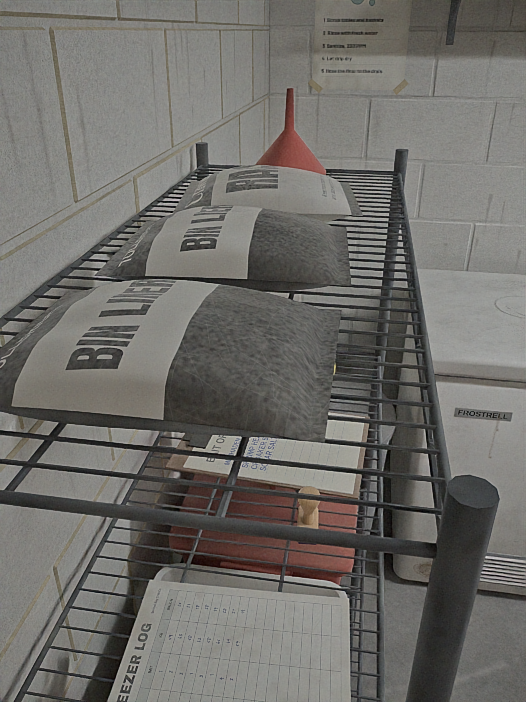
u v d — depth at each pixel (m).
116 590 0.996
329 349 0.470
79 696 0.880
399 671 1.719
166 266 0.609
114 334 0.418
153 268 0.610
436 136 2.033
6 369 0.412
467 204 2.121
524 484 1.715
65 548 0.797
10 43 0.584
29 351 0.417
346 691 0.655
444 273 2.107
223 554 1.061
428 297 1.917
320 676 0.670
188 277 0.607
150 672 0.674
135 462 1.035
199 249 0.609
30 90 0.625
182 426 0.388
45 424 0.710
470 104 1.970
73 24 0.708
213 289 0.493
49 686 0.780
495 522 1.796
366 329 2.410
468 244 2.187
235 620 0.733
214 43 1.320
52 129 0.675
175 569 1.034
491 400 1.607
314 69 1.997
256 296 0.497
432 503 1.802
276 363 0.408
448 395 1.621
